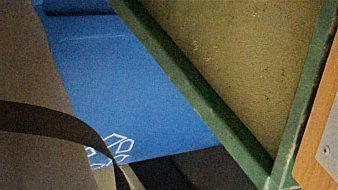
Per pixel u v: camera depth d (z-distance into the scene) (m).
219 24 0.548
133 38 1.781
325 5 0.441
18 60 0.094
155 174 2.417
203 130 1.982
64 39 1.692
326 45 0.447
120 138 1.858
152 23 0.613
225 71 0.550
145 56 1.798
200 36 0.569
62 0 1.715
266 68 0.512
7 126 0.079
